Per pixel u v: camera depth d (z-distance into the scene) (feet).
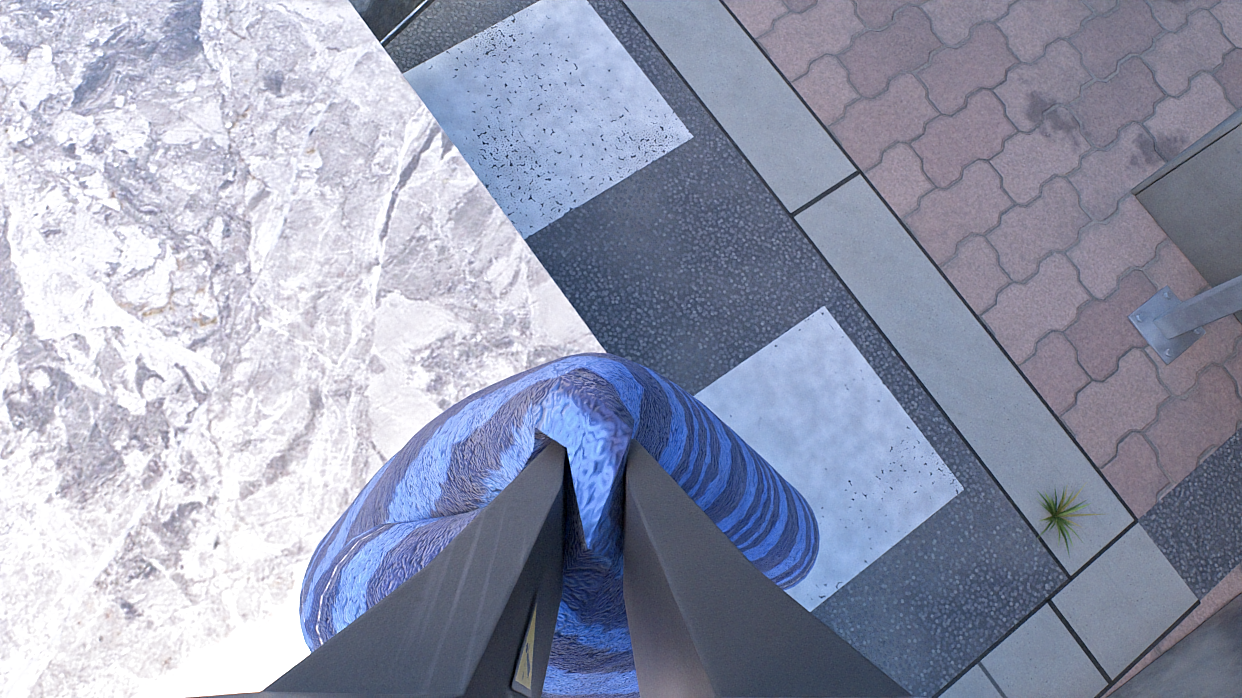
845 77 4.850
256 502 1.599
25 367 1.622
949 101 4.874
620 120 4.640
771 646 0.253
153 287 1.686
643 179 4.565
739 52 4.828
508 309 1.743
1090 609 4.182
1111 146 4.901
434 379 1.691
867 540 4.166
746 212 4.570
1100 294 4.642
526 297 1.753
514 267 1.767
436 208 1.785
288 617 1.551
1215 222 4.463
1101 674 4.099
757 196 4.601
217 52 1.833
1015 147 4.836
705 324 4.384
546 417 0.388
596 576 0.389
